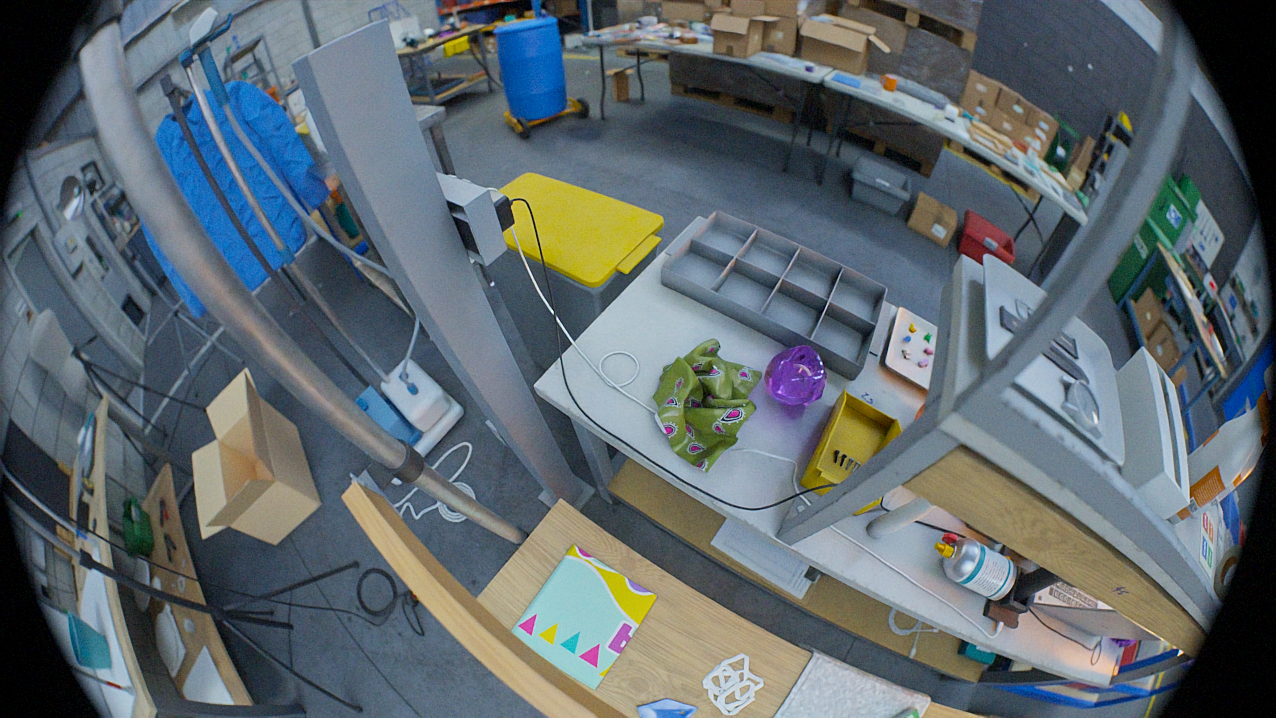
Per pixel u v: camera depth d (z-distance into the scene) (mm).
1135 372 133
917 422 222
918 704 388
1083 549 134
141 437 835
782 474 537
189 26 1594
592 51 4778
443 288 446
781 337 659
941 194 2365
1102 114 1566
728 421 515
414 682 861
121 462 924
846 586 846
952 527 450
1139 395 122
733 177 2363
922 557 434
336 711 727
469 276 474
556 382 646
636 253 878
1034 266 1577
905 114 1575
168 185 86
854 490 291
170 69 1717
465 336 517
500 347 593
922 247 1963
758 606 1020
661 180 2351
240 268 935
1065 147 2178
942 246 1974
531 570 619
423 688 852
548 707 178
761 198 2217
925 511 355
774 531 490
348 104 241
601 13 4702
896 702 405
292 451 1242
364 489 272
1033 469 148
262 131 780
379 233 357
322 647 875
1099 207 1027
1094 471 110
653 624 560
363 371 1594
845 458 533
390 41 235
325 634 909
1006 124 2493
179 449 1298
